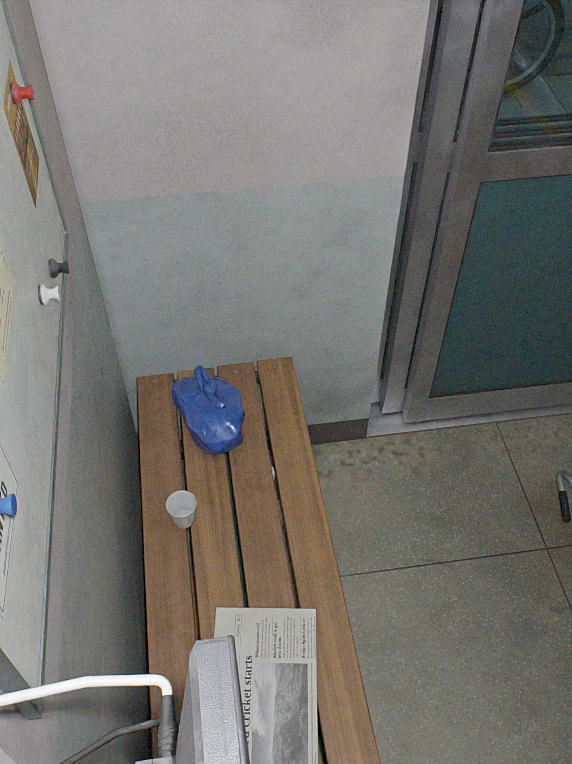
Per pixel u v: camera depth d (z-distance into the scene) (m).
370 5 1.266
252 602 1.459
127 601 1.538
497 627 1.881
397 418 2.289
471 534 2.045
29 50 1.145
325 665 1.383
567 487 2.140
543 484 2.146
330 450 2.218
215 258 1.636
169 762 0.426
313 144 1.455
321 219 1.596
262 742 1.294
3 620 0.666
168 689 0.488
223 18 1.248
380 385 2.257
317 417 2.131
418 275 1.866
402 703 1.765
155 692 1.352
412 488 2.136
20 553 0.743
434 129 1.554
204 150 1.430
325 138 1.448
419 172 1.656
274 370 1.834
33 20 1.205
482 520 2.072
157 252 1.601
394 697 1.773
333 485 2.142
